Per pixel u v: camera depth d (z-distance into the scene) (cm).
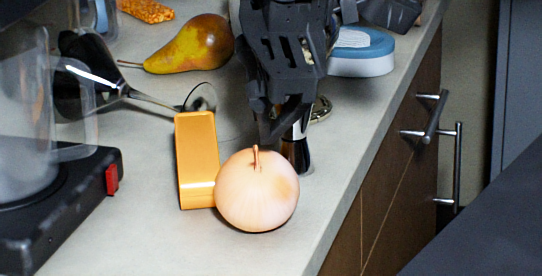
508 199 106.4
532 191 107.8
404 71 131.0
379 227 133.9
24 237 89.6
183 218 99.2
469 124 254.3
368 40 131.3
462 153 258.1
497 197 106.9
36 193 96.1
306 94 80.8
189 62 130.7
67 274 91.0
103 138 116.0
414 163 156.9
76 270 91.5
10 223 91.8
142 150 112.9
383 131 120.3
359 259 123.2
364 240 125.1
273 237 95.5
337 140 113.4
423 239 174.3
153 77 131.9
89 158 103.0
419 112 156.9
